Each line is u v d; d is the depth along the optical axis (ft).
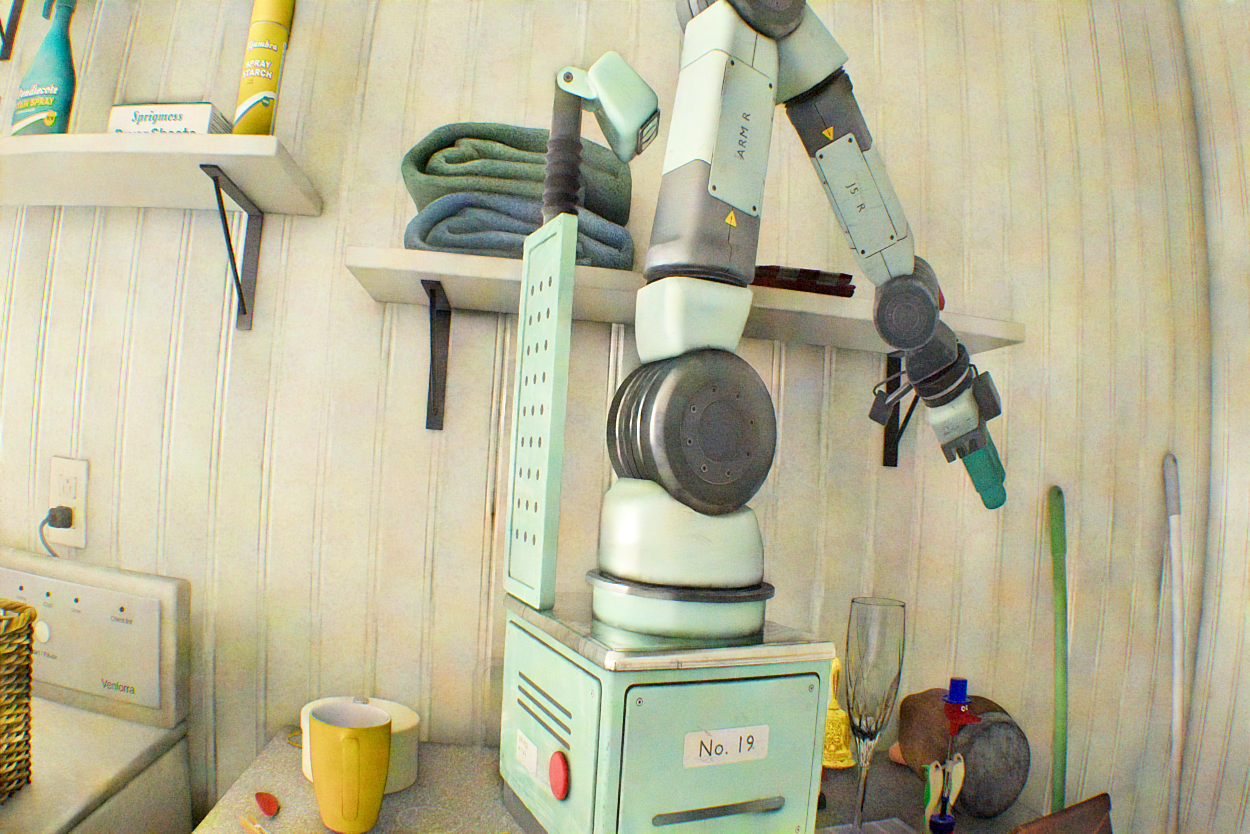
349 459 3.716
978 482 2.886
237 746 3.569
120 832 2.538
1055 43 4.325
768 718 2.053
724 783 1.994
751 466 2.207
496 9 3.913
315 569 3.668
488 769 3.410
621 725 1.892
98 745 2.778
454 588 3.743
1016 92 4.260
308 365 3.714
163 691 3.175
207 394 3.646
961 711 2.614
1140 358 4.279
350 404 3.730
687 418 2.136
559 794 2.028
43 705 3.004
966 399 2.738
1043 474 4.147
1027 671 4.079
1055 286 4.219
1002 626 4.071
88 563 3.319
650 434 2.132
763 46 2.372
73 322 3.569
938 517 4.052
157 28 3.692
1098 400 4.220
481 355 3.816
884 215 2.623
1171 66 4.465
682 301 2.201
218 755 3.553
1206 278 4.396
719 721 1.992
